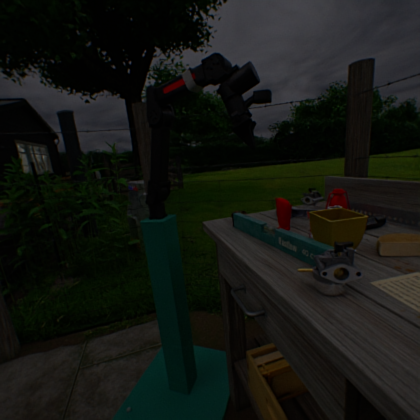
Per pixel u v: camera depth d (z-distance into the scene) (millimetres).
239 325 896
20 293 2136
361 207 790
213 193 6747
